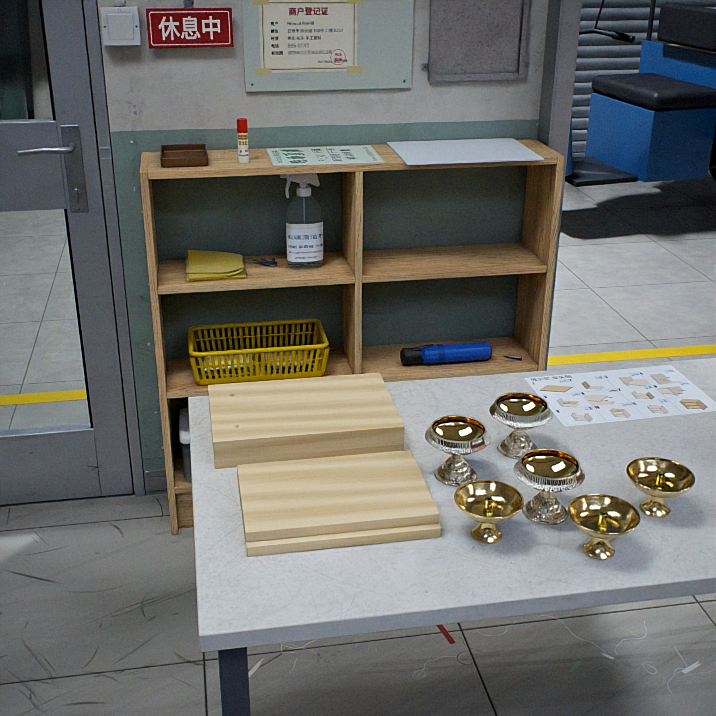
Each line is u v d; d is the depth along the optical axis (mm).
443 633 2296
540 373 1831
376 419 1561
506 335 2828
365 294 2698
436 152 2420
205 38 2327
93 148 2409
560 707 2087
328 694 2118
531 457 1416
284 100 2443
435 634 2295
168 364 2631
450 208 2638
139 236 2520
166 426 2514
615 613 2367
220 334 2671
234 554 1312
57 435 2710
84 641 2267
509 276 2752
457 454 1432
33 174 2411
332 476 1433
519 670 2188
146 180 2248
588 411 1691
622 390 1766
